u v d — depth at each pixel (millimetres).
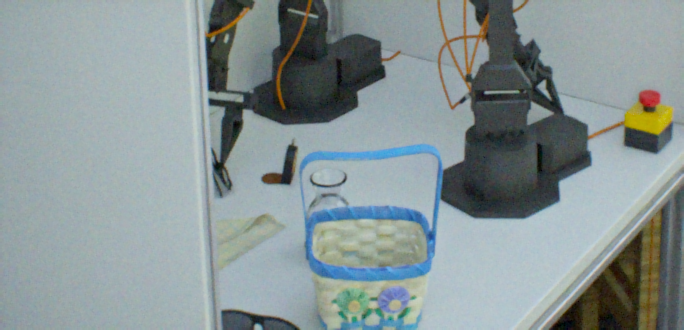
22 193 1747
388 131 2869
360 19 3225
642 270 3415
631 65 2892
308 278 2414
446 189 2640
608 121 2883
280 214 2599
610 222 2547
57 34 1639
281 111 2931
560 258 2449
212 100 2725
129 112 1608
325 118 2903
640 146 2773
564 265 2430
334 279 2194
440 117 2916
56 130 1683
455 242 2502
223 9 2723
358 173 2723
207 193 1602
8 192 1762
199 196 1586
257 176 2722
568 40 2955
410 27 3158
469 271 2422
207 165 1591
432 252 2268
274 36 3088
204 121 1576
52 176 1708
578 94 2976
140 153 1616
